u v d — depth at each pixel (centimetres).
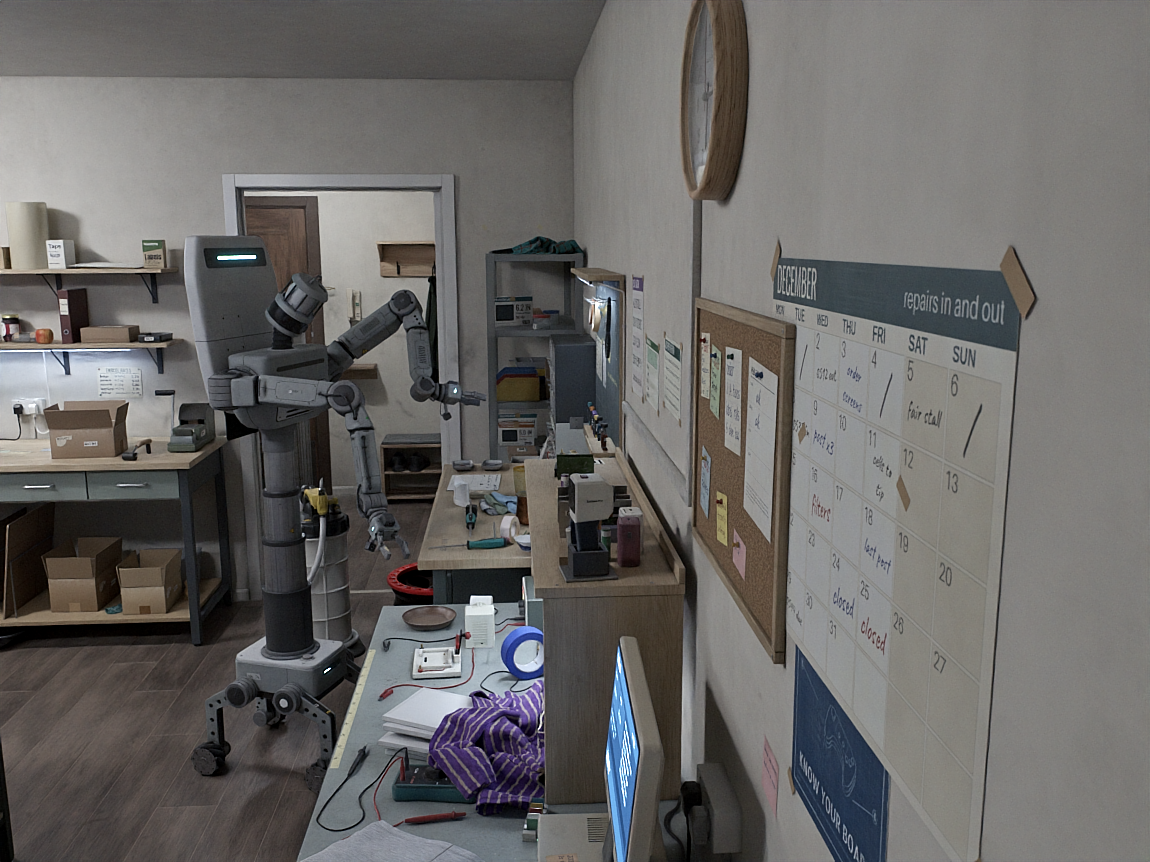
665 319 215.5
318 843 177.7
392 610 289.6
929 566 80.9
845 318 100.1
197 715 398.4
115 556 489.0
